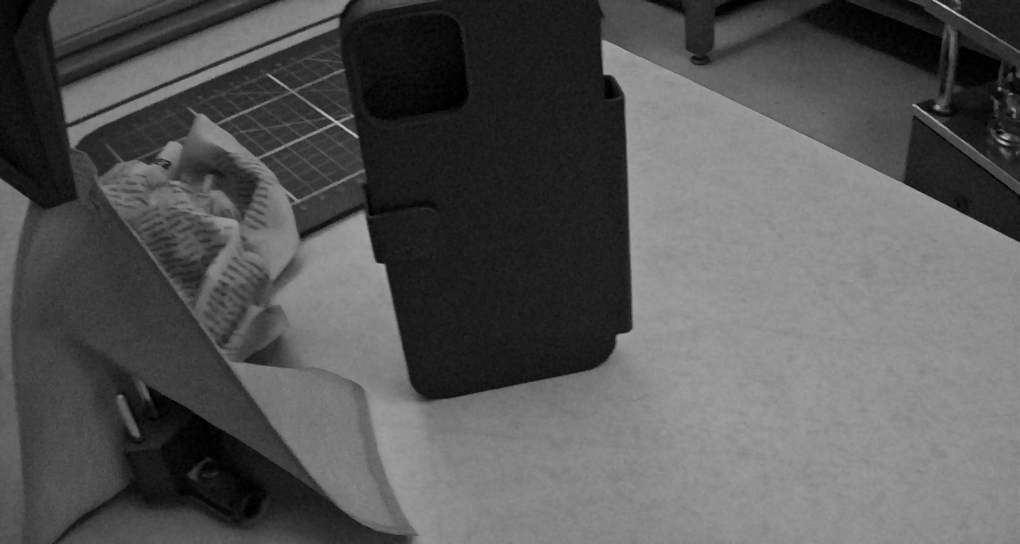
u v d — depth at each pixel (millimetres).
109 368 342
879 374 376
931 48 2445
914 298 406
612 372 389
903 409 361
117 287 308
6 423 393
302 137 535
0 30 241
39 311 303
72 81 624
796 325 400
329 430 366
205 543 341
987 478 333
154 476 340
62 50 629
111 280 307
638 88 552
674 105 536
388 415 382
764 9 2668
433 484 354
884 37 2504
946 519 322
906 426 355
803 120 2231
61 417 333
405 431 375
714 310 411
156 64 632
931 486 333
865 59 2423
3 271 474
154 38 645
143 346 312
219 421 318
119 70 631
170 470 341
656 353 395
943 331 390
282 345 416
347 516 346
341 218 482
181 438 341
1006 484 330
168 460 339
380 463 360
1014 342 381
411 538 337
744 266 430
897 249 430
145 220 392
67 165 271
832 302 408
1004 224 1660
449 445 368
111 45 638
